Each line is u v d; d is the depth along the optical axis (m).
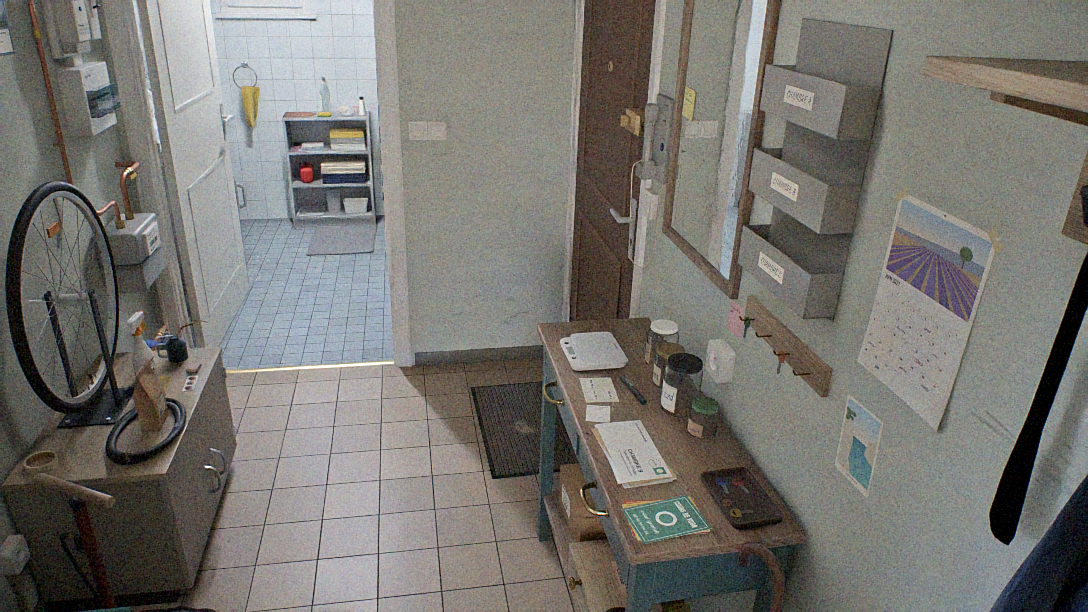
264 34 5.142
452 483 2.819
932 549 1.086
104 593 1.909
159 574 2.172
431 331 3.594
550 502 2.431
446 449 3.019
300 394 3.369
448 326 3.600
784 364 1.508
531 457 2.972
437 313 3.561
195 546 2.273
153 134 3.023
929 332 1.073
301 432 3.094
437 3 2.987
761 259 1.444
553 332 2.192
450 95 3.148
